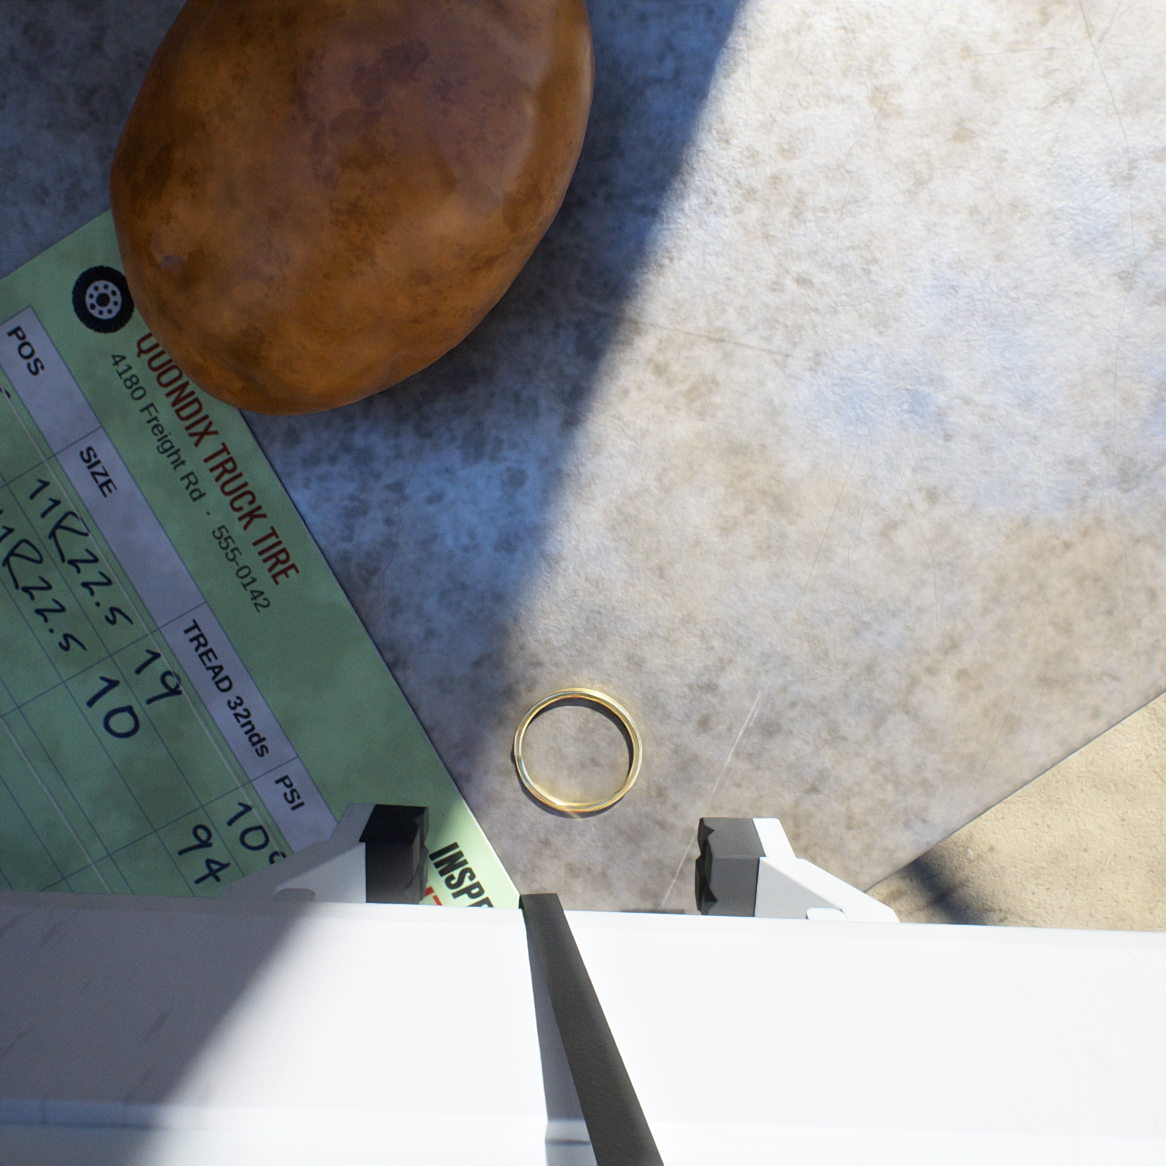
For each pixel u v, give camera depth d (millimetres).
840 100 196
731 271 203
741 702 217
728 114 198
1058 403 201
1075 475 202
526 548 216
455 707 223
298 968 112
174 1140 91
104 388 219
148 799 233
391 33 138
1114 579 205
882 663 212
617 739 221
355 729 225
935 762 214
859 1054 103
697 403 208
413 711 224
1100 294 197
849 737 215
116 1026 102
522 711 222
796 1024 107
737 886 162
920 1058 102
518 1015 106
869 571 210
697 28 197
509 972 113
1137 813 771
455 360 211
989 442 203
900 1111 95
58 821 236
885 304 201
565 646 218
